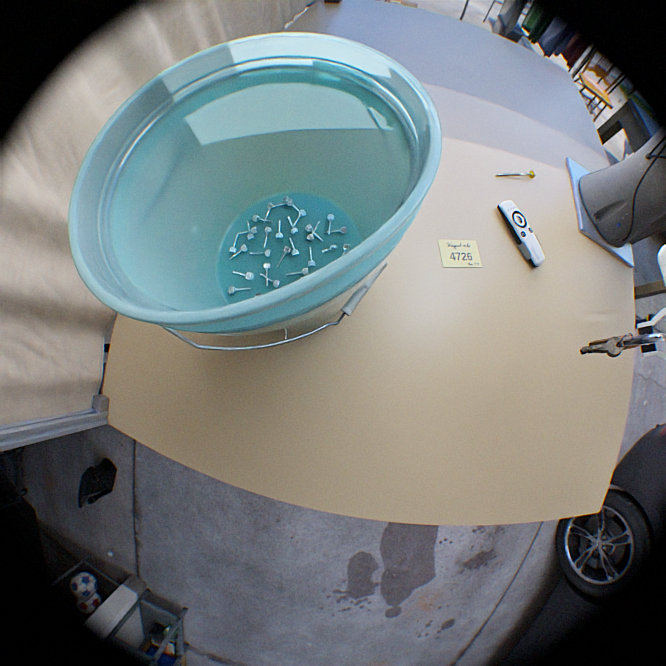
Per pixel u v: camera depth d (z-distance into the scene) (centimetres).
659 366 123.9
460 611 105.0
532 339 39.5
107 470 107.2
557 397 38.4
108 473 106.4
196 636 99.1
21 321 20.0
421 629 103.4
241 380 38.5
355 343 39.2
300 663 98.1
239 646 99.4
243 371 38.7
